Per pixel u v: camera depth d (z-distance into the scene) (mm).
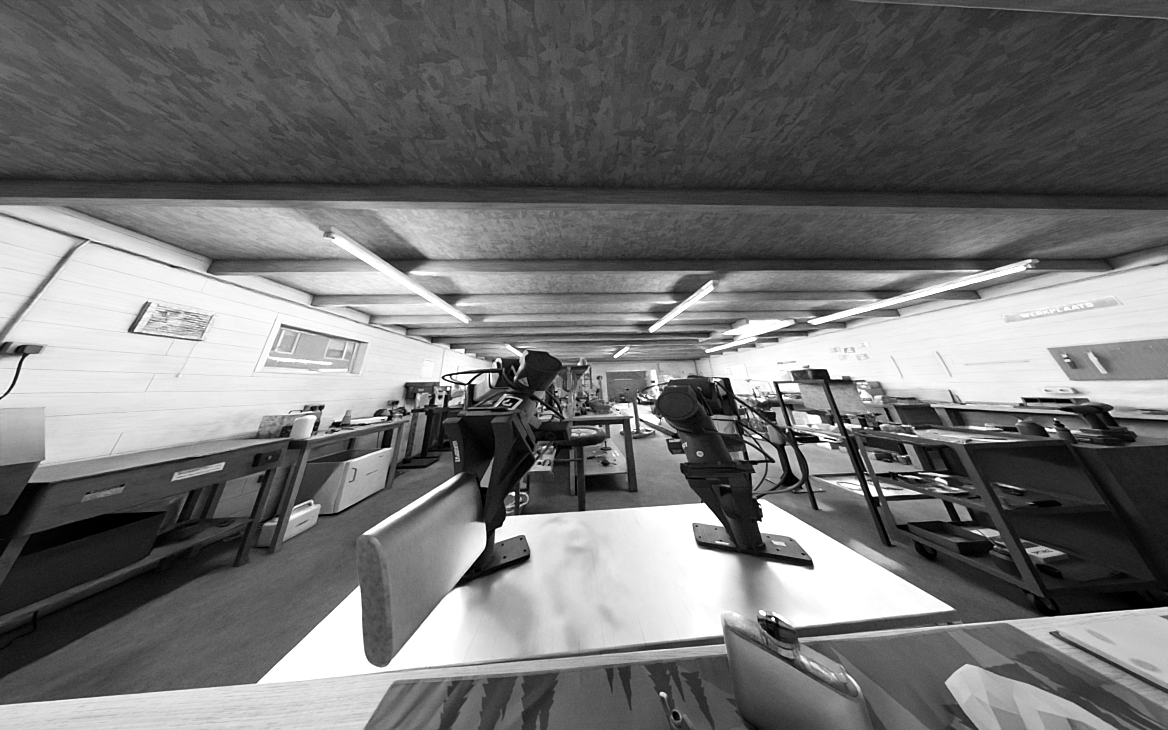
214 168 916
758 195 1075
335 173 951
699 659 242
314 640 302
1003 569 991
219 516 1513
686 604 337
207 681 763
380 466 2190
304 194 969
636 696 215
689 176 1009
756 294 2311
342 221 1217
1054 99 763
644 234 1389
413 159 902
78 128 769
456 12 554
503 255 1567
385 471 2245
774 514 560
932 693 211
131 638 907
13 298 973
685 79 688
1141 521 940
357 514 1788
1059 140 898
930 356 2762
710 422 327
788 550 430
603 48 620
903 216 1296
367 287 1987
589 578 388
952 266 1756
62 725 206
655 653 249
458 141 842
